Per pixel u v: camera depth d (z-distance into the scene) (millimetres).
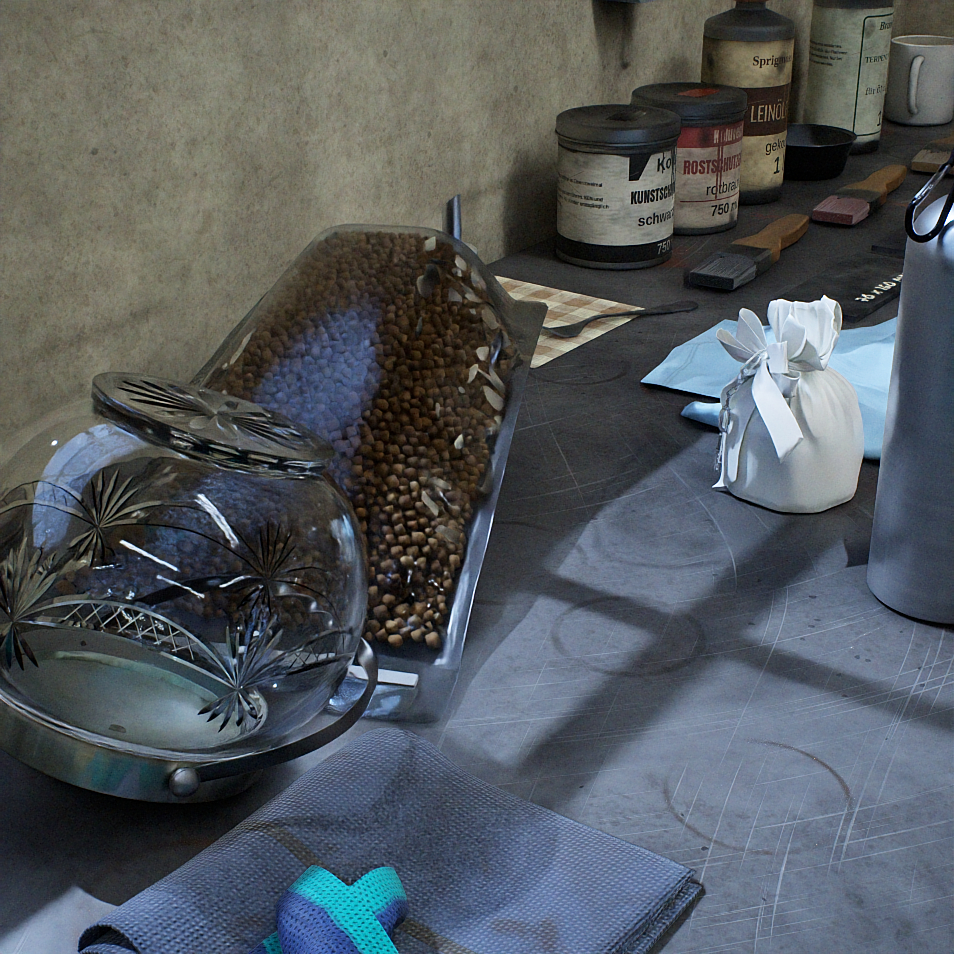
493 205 1243
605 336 1067
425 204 1163
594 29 1308
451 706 637
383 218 1123
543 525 793
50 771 524
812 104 1585
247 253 1008
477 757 603
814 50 1566
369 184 1099
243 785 562
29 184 845
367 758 573
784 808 571
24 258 855
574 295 1151
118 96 883
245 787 565
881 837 555
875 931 509
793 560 755
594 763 599
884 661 667
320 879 484
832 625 696
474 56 1170
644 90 1311
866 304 1112
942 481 664
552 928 501
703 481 842
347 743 613
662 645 681
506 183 1251
